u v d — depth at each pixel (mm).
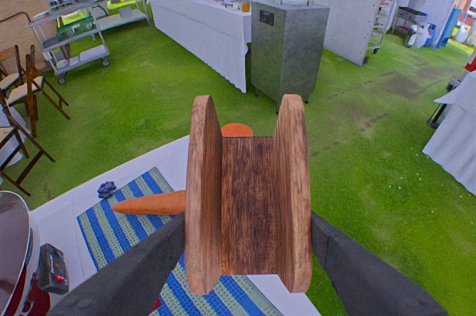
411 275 1138
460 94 1253
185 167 585
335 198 1446
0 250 282
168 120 1949
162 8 3089
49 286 323
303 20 1381
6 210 330
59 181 1535
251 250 265
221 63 2298
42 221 479
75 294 63
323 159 1662
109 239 456
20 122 1815
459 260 1171
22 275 240
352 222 1349
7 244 290
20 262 274
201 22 2184
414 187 1516
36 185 1512
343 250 107
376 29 4127
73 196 527
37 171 1604
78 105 2206
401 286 71
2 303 233
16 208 333
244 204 275
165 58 2848
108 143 1783
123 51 3176
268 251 265
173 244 131
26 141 1864
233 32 1791
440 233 1289
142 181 553
